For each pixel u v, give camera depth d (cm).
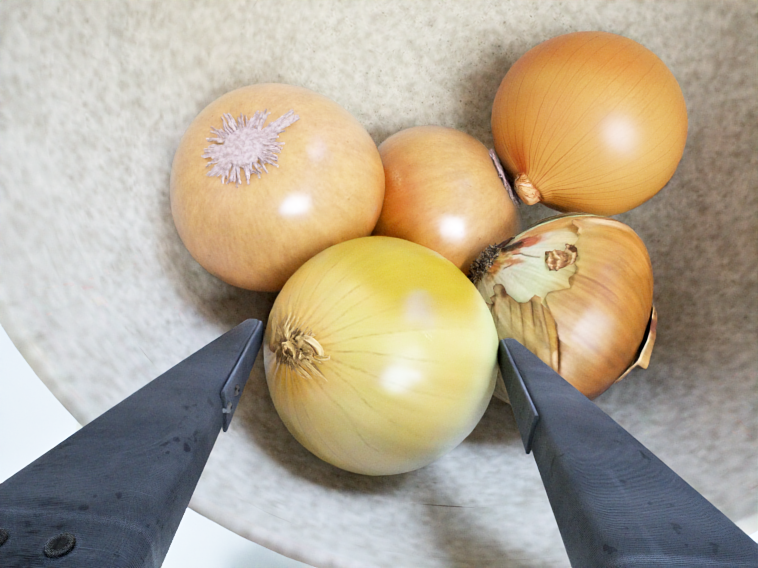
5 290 13.2
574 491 10.8
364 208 19.3
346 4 25.8
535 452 13.1
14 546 8.3
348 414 14.7
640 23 24.0
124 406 12.1
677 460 16.9
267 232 17.9
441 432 15.4
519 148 22.0
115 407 12.0
